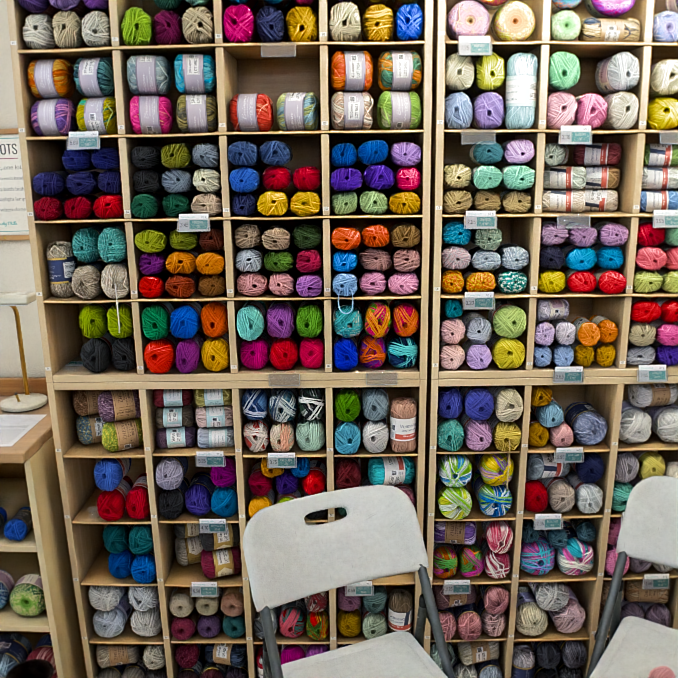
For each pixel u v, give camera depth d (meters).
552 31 1.612
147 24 1.610
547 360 1.815
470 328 1.794
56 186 1.690
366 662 1.688
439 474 1.918
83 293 1.748
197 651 2.063
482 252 1.751
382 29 1.621
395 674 1.644
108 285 1.741
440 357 1.818
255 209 1.733
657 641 1.730
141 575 1.953
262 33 1.627
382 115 1.669
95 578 2.005
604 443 1.911
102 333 1.807
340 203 1.710
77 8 1.630
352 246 1.726
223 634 2.059
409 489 1.943
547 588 1.996
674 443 1.901
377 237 1.718
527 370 1.814
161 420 1.872
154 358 1.800
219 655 2.057
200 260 1.732
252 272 1.791
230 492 1.923
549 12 1.595
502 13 1.610
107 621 2.011
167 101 1.667
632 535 1.765
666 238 1.753
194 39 1.615
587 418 1.874
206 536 1.944
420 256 1.771
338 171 1.672
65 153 1.688
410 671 1.649
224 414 1.879
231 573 2.002
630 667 1.637
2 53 1.969
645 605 2.049
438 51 1.616
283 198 1.692
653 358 1.817
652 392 1.866
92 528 2.089
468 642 2.069
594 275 1.802
